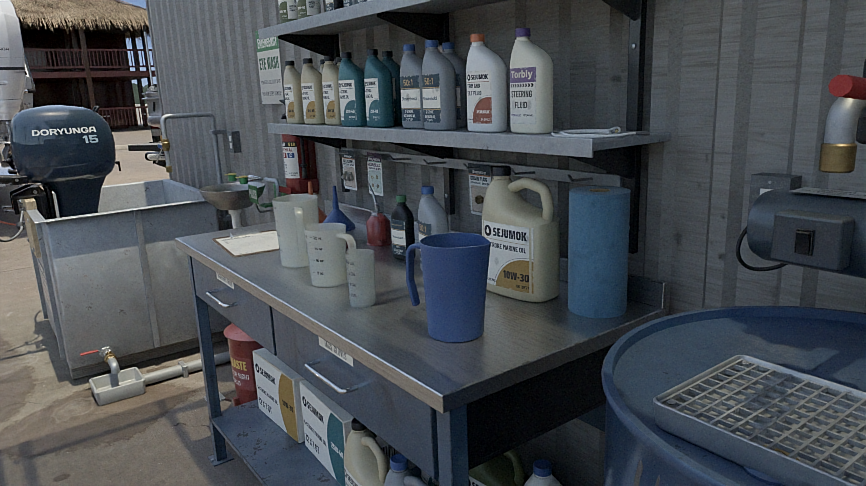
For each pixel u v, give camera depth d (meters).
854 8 1.061
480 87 1.508
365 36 2.256
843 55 1.085
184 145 4.413
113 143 3.585
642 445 0.662
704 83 1.294
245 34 3.187
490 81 1.486
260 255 1.992
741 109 1.230
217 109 3.664
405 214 1.822
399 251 1.857
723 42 1.226
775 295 1.250
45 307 3.868
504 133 1.479
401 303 1.489
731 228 1.285
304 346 1.551
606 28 1.436
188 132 4.271
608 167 1.374
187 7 3.853
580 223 1.317
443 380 1.088
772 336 0.936
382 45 2.217
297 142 2.674
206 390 2.420
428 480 1.920
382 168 2.356
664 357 0.880
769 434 0.666
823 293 1.177
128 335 3.289
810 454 0.628
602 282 1.324
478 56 1.502
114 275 3.201
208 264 1.999
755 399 0.701
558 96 1.584
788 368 0.756
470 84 1.535
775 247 0.896
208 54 3.681
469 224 1.994
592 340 1.249
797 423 0.652
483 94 1.505
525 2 1.646
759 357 0.869
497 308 1.429
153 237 3.282
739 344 0.913
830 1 1.069
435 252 1.204
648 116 1.412
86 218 3.083
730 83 1.229
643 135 1.274
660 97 1.355
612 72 1.451
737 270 1.305
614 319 1.334
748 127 1.237
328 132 2.021
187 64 4.048
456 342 1.248
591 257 1.318
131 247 3.227
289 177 2.712
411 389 1.109
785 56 1.161
